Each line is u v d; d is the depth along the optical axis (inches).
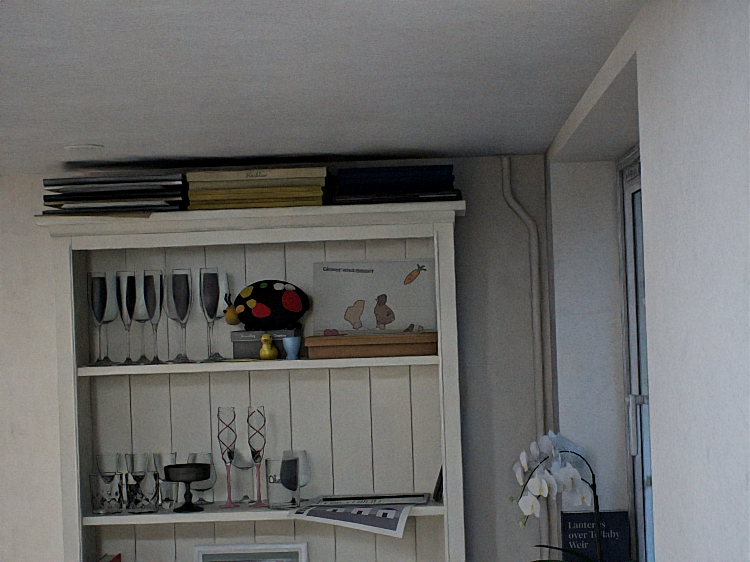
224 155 152.51
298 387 163.40
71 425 153.89
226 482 163.64
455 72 100.54
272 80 101.25
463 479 163.84
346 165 164.52
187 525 163.78
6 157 146.74
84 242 153.95
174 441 163.89
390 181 154.56
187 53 89.00
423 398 162.88
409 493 161.76
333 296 162.37
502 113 124.78
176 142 138.46
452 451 152.39
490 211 163.89
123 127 125.21
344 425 163.19
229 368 154.17
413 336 153.67
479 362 163.85
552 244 154.84
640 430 150.38
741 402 55.68
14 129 123.91
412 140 144.19
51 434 165.60
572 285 154.10
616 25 84.62
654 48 75.22
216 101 110.92
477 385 163.84
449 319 152.47
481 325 163.86
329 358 154.11
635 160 140.51
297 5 75.56
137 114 116.92
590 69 101.35
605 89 98.72
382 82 104.05
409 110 120.50
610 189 154.00
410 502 154.76
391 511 152.07
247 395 163.61
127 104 110.84
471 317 163.91
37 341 165.72
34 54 87.45
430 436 162.82
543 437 149.75
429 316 161.48
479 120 129.30
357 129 132.95
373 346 154.02
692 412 67.27
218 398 163.73
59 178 153.10
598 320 153.97
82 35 81.84
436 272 152.55
